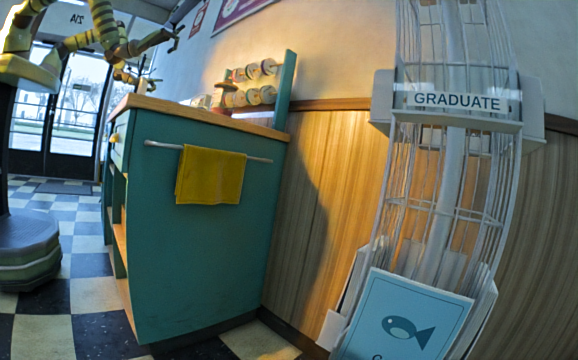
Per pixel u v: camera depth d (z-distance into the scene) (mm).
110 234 1094
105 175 1053
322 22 830
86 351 429
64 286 680
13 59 350
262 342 797
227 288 785
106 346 504
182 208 616
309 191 823
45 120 2033
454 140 234
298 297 813
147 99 483
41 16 482
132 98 454
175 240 610
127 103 448
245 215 800
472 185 456
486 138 261
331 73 792
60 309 537
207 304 723
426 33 540
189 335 683
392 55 627
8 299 355
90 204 1862
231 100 1135
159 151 542
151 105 494
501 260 370
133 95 454
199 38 1755
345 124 739
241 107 1137
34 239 579
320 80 825
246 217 805
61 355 339
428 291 175
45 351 302
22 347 232
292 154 892
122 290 752
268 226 899
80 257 972
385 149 639
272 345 787
